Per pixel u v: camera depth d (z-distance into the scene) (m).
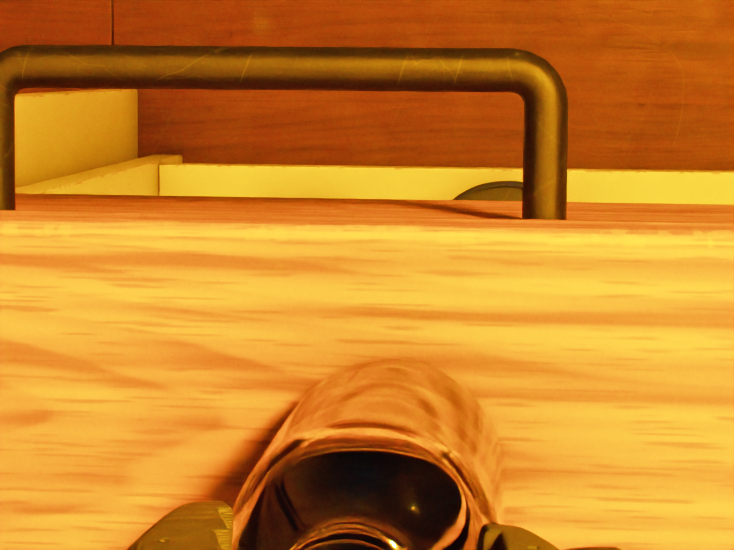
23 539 0.333
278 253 0.324
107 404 0.330
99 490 0.331
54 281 0.329
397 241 0.322
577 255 0.319
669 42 1.100
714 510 0.320
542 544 0.238
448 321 0.322
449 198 1.043
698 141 1.103
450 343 0.322
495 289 0.321
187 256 0.326
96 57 0.422
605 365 0.320
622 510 0.322
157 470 0.330
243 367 0.327
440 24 1.112
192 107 1.132
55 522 0.333
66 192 0.843
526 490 0.323
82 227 0.328
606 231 0.319
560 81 0.415
